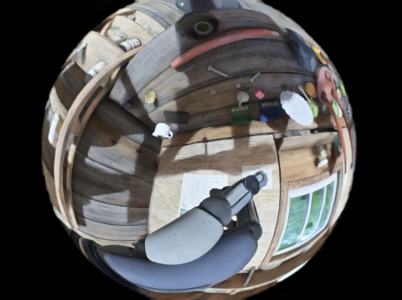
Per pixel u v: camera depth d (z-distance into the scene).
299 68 0.134
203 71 0.312
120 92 0.393
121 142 0.532
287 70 0.186
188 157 0.641
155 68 0.296
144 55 0.228
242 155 0.476
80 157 0.249
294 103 0.222
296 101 0.219
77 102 0.094
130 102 0.460
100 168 0.375
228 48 0.205
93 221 0.192
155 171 0.777
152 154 0.767
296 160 0.312
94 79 0.132
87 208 0.199
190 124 0.660
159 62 0.272
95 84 0.146
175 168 0.657
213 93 0.406
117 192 0.450
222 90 0.385
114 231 0.304
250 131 0.496
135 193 0.572
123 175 0.516
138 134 0.665
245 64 0.248
